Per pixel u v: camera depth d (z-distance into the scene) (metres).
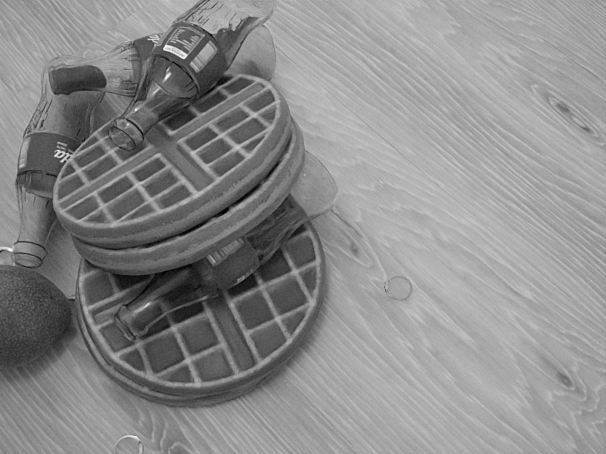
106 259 0.542
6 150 0.690
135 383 0.582
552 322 0.615
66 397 0.597
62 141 0.635
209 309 0.585
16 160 0.686
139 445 0.574
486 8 0.747
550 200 0.660
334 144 0.687
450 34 0.735
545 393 0.592
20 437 0.585
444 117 0.696
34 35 0.743
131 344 0.575
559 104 0.700
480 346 0.608
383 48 0.729
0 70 0.727
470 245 0.644
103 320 0.586
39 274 0.592
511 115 0.696
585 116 0.694
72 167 0.610
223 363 0.569
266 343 0.575
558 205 0.658
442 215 0.656
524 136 0.687
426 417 0.586
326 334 0.614
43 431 0.587
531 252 0.640
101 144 0.622
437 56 0.725
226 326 0.583
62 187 0.593
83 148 0.629
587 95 0.703
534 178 0.669
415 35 0.735
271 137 0.542
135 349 0.573
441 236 0.648
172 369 0.566
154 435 0.584
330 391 0.595
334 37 0.736
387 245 0.645
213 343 0.576
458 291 0.627
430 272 0.635
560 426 0.581
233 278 0.561
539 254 0.639
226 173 0.524
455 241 0.646
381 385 0.597
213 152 0.554
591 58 0.720
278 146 0.545
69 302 0.629
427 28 0.738
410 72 0.718
